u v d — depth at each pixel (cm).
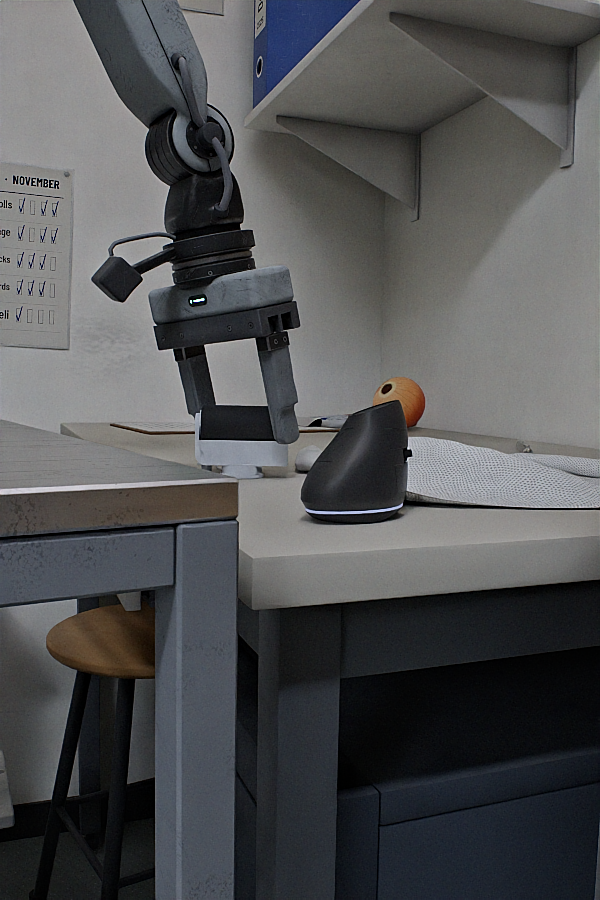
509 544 40.2
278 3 131.4
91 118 137.6
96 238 139.5
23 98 133.5
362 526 43.3
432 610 42.9
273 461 63.4
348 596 37.2
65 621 118.6
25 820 142.1
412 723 56.5
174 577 30.3
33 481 28.9
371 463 44.0
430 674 66.2
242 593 36.7
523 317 117.1
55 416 139.4
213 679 31.2
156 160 59.5
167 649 31.3
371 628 41.7
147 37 54.5
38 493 27.3
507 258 120.6
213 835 31.8
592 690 63.1
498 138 122.2
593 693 62.4
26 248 135.3
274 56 131.9
